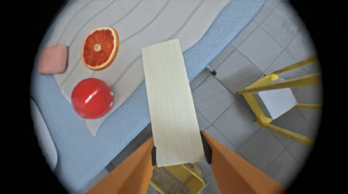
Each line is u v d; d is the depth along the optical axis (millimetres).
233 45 1042
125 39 228
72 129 242
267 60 996
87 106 174
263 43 1004
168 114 73
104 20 237
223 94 1042
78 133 239
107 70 231
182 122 71
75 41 247
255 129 994
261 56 1004
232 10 202
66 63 249
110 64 228
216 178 56
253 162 984
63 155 245
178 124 71
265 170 965
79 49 244
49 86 257
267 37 1000
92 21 242
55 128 250
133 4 229
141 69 220
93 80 186
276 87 487
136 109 221
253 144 991
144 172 51
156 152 70
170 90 76
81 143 237
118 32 231
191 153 67
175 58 80
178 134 70
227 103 1035
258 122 910
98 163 230
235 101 1027
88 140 235
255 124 995
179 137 70
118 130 225
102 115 194
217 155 55
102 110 187
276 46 986
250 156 991
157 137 71
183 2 214
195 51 209
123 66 226
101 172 1015
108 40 226
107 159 229
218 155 54
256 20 1017
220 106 1043
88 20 244
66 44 251
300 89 944
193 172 838
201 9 208
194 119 70
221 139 1032
